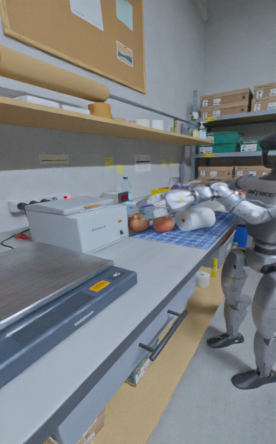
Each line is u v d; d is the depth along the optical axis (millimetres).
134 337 346
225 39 2142
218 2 2073
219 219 970
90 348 308
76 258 491
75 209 626
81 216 591
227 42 2142
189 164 2390
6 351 262
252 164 2383
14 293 359
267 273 858
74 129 974
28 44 852
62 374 270
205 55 2272
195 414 871
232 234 1884
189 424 838
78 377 265
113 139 1350
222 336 1214
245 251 946
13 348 266
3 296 352
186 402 917
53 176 1052
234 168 2168
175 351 981
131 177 1566
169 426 834
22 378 266
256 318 855
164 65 1677
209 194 680
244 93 1841
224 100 1935
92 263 463
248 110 1923
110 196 864
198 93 2291
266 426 819
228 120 2152
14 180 904
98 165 1284
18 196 929
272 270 840
